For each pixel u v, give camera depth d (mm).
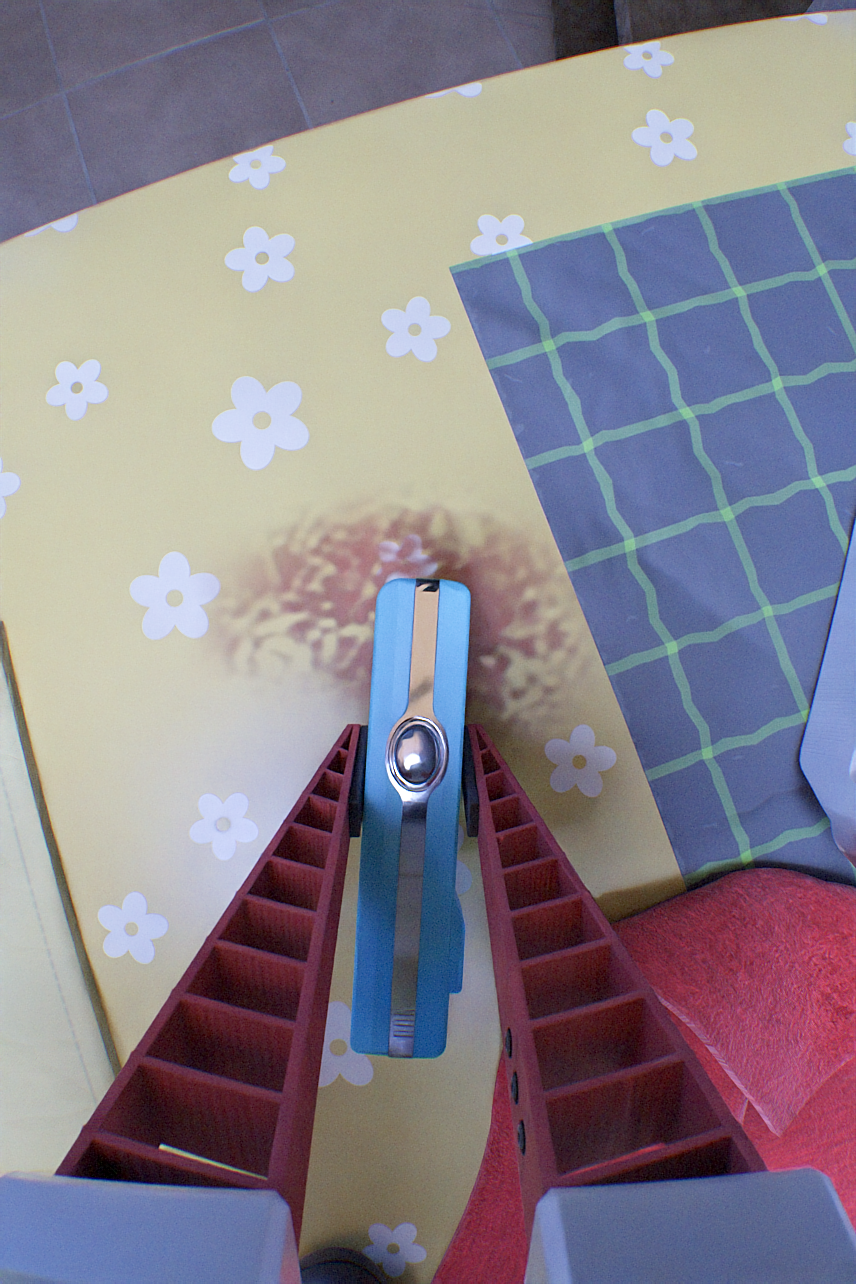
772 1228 56
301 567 198
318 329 202
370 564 198
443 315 203
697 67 212
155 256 203
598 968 96
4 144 981
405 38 1008
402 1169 188
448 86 1003
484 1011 191
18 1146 181
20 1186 58
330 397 201
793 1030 175
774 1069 170
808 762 189
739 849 195
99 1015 186
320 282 203
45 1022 184
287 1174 65
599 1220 57
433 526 199
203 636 196
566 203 207
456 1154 188
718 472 202
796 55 213
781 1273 52
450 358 203
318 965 91
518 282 204
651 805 196
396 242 205
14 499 197
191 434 199
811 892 184
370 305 203
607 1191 60
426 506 200
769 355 204
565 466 200
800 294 206
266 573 197
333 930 108
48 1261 52
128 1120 72
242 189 205
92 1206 57
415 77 1003
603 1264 54
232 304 202
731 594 200
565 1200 59
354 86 1000
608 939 96
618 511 200
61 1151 181
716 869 194
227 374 201
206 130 989
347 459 200
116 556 197
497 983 102
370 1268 174
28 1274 50
